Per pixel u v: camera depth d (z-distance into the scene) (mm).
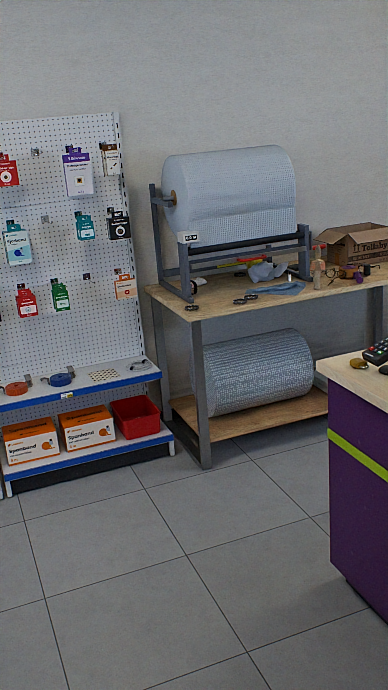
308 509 3111
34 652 2404
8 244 3274
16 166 3211
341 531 2485
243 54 3667
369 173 4157
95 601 2633
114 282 3581
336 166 4062
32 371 3687
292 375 3693
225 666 2275
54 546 2996
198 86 3627
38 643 2444
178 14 3486
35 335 3636
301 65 3803
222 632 2423
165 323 3948
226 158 3400
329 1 3757
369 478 2231
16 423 3592
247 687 2185
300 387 3755
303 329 4304
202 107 3667
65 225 3529
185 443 3764
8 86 3294
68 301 3466
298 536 2923
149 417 3606
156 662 2315
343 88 3935
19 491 3435
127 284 3580
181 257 3378
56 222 3508
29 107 3355
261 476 3421
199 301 3422
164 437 3619
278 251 3503
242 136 3796
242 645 2357
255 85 3740
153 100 3563
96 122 3440
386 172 4199
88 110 3459
